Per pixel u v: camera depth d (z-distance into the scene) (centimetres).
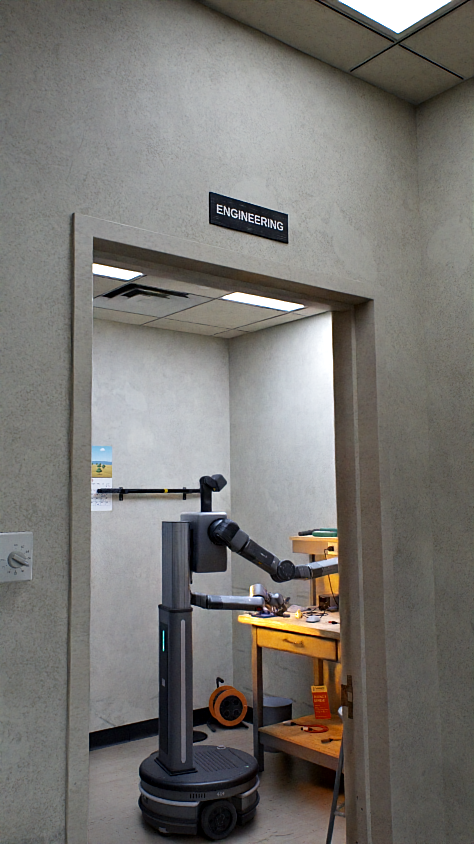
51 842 154.3
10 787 150.2
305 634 429.9
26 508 157.1
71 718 157.7
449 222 237.6
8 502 154.9
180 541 390.4
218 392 589.8
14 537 152.4
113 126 178.5
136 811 400.1
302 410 531.4
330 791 423.7
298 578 394.4
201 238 191.3
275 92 211.8
